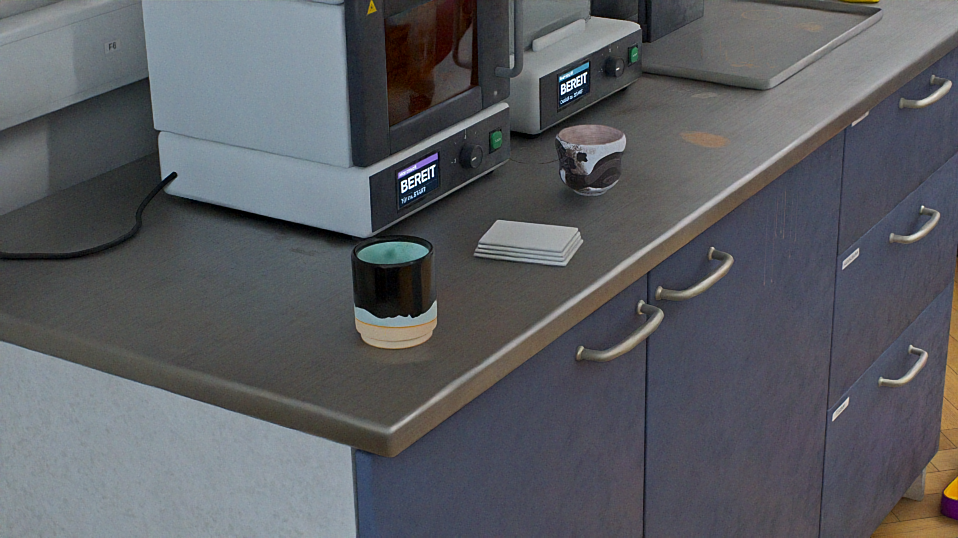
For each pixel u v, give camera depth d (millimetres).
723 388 2034
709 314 1954
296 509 1474
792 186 2098
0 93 1775
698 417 1985
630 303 1771
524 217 1804
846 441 2477
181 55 1777
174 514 1566
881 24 2492
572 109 2075
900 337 2604
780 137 2028
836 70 2280
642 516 1903
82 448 1607
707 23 2502
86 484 1622
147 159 2003
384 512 1441
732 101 2163
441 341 1525
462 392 1461
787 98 2170
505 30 1871
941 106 2555
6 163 1871
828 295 2288
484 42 1839
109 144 2000
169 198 1880
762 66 2291
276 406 1438
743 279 2021
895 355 2600
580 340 1690
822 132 2076
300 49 1687
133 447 1565
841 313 2348
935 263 2687
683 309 1889
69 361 1575
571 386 1692
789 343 2196
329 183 1726
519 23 1831
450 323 1561
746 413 2114
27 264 1712
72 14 1840
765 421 2177
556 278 1651
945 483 3012
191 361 1498
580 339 1689
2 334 1608
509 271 1670
